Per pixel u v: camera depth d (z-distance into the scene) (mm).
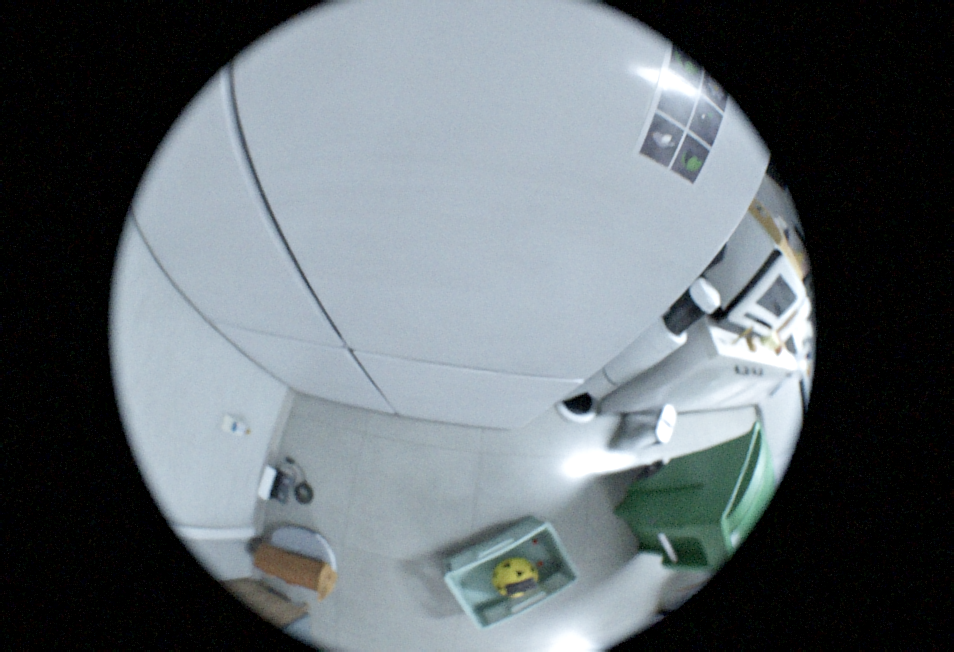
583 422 1202
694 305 512
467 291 333
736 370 605
